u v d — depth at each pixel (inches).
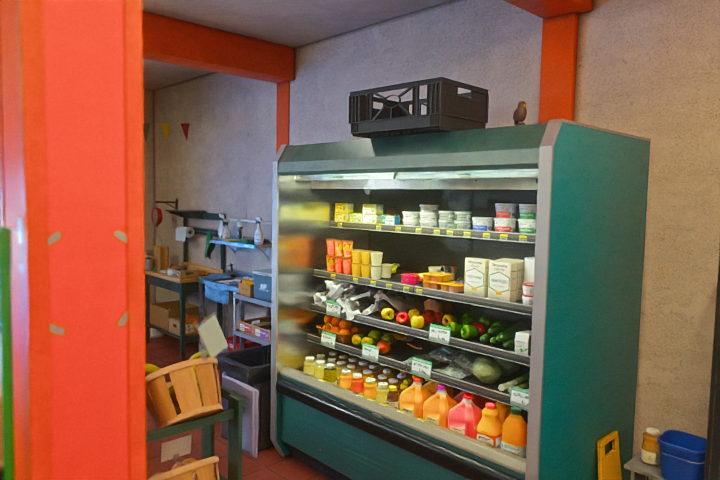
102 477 58.56
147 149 294.48
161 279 248.57
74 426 56.32
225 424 99.06
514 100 140.89
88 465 57.51
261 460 148.23
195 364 88.20
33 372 53.34
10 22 54.03
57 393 55.03
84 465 57.24
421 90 162.72
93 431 57.62
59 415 55.29
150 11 167.48
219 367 158.98
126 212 58.34
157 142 294.02
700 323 112.39
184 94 270.00
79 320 55.97
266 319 215.00
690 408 114.28
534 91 136.84
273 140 217.57
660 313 117.78
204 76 255.18
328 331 146.03
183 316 235.31
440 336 119.24
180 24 175.21
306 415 139.35
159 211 270.85
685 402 114.91
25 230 52.28
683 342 114.78
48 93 52.72
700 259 111.98
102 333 57.58
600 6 124.51
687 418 114.75
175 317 250.05
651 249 118.61
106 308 57.68
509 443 103.12
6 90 56.23
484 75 147.02
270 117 218.48
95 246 56.53
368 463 123.54
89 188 55.77
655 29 116.48
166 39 172.50
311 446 138.32
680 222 114.37
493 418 107.42
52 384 54.66
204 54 181.35
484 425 107.83
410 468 114.44
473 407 113.14
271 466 145.05
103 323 57.58
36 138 52.19
